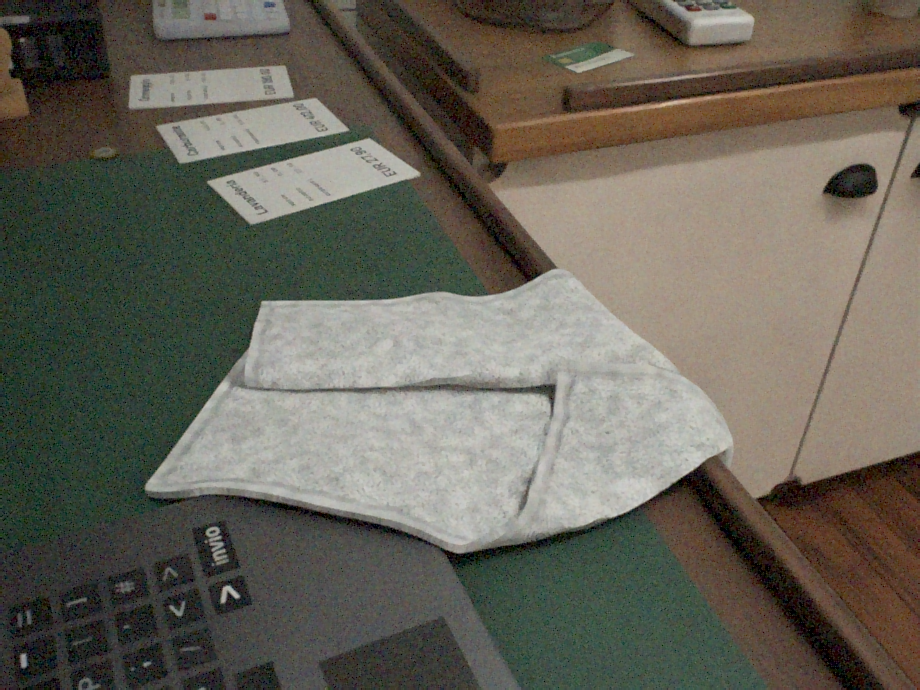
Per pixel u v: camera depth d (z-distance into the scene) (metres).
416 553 0.411
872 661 0.368
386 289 0.605
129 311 0.577
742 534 0.432
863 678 0.368
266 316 0.563
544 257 0.610
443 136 0.759
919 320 1.238
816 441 1.322
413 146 0.784
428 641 0.374
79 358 0.538
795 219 1.038
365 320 0.545
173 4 1.020
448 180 0.735
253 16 1.001
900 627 1.296
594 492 0.447
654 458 0.456
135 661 0.363
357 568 0.404
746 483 1.320
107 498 0.450
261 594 0.391
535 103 0.841
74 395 0.511
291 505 0.432
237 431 0.485
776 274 1.081
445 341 0.534
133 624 0.376
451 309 0.573
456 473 0.459
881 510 1.475
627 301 1.019
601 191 0.915
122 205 0.687
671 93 0.852
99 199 0.693
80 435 0.486
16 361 0.534
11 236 0.647
